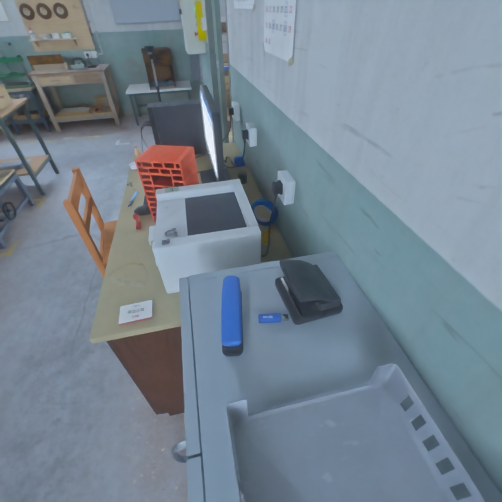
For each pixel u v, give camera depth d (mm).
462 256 345
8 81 4353
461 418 387
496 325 317
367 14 442
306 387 442
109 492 1110
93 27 4167
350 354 482
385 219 478
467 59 301
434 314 404
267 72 985
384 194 470
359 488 346
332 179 641
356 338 504
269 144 1104
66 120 4373
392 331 509
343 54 522
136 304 864
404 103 397
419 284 424
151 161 1009
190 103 1562
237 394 436
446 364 397
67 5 3946
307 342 500
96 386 1423
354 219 575
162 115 1562
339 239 654
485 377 341
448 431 393
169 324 828
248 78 1271
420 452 372
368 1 435
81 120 4850
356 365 467
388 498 339
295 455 373
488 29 277
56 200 2823
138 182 1498
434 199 372
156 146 1107
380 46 425
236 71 1509
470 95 304
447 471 360
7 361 1534
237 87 1551
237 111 1567
